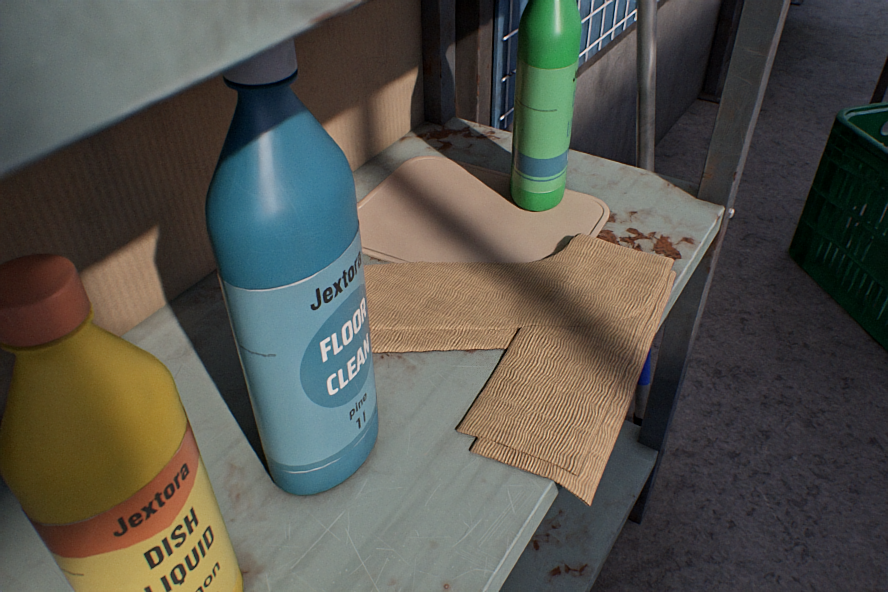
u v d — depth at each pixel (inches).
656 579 38.35
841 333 52.53
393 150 31.04
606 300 22.90
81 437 10.61
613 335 21.85
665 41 63.75
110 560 11.98
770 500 41.97
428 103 32.40
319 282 14.29
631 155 66.82
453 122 32.95
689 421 46.43
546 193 26.63
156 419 11.53
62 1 3.89
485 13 32.81
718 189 27.40
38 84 3.93
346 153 28.93
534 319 22.29
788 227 62.58
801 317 53.85
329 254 14.20
